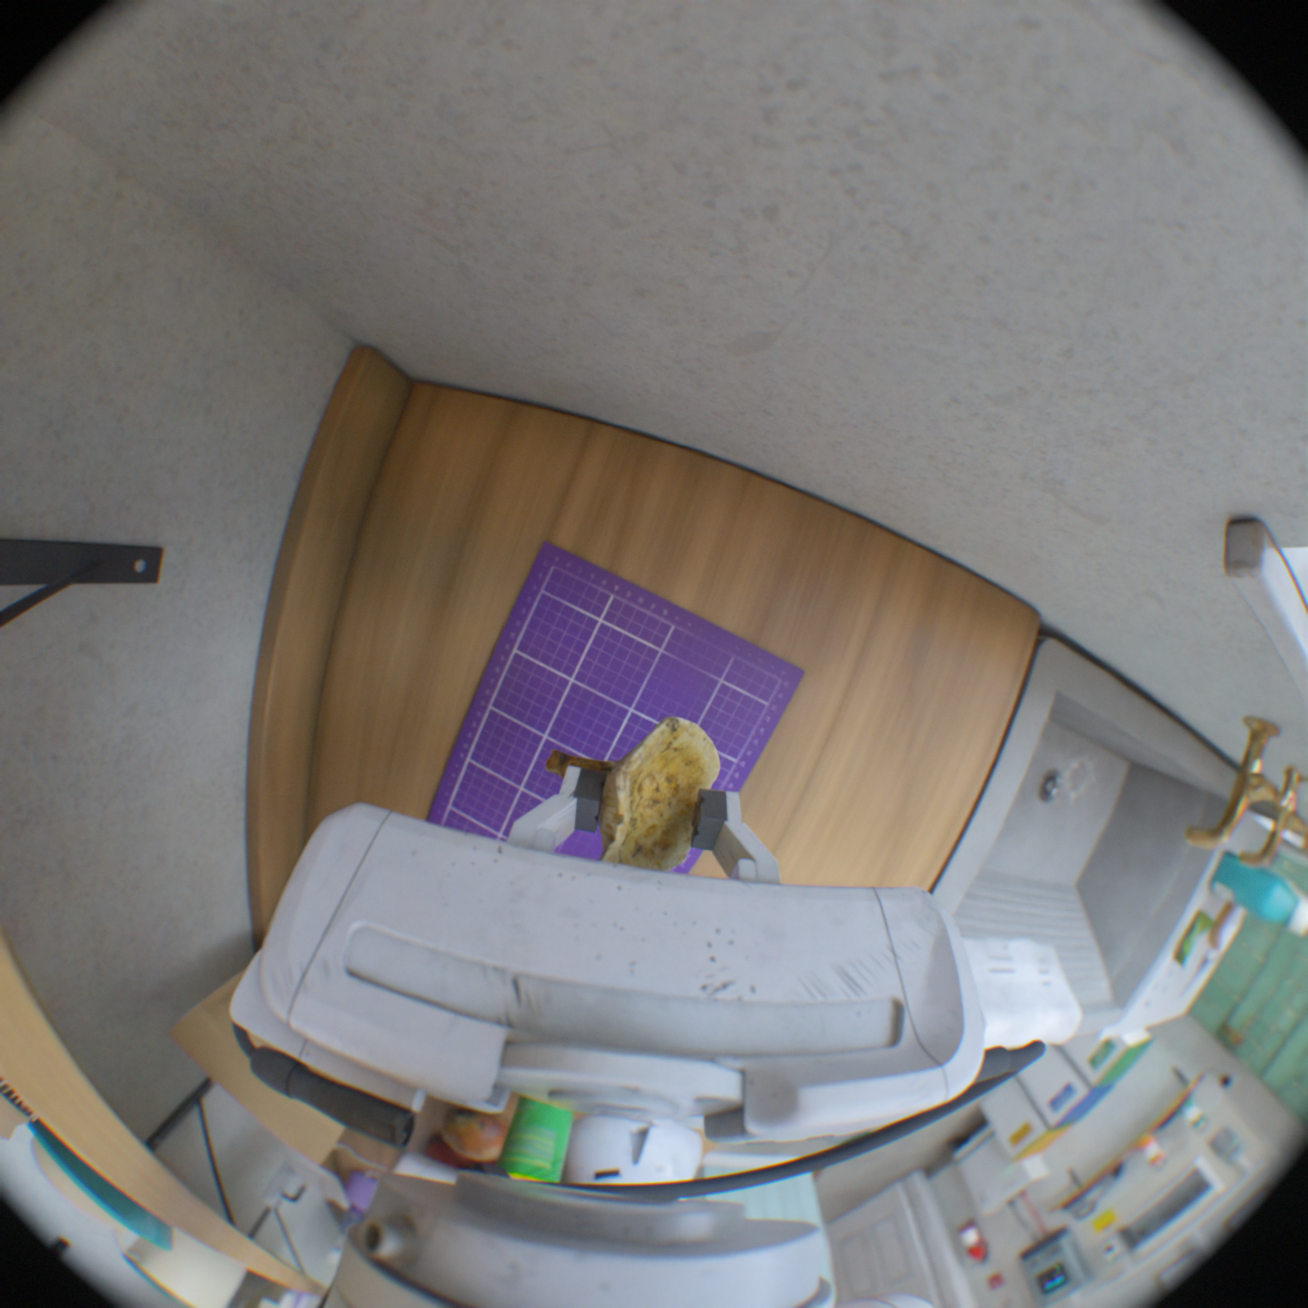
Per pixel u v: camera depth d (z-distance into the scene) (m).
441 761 0.376
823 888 0.125
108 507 0.141
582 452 0.346
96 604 0.149
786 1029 0.088
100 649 0.158
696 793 0.184
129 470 0.147
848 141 0.061
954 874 0.378
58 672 0.128
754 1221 0.056
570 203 0.114
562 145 0.086
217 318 0.158
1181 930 0.362
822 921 0.114
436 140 0.084
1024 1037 0.383
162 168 0.056
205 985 0.262
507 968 0.096
